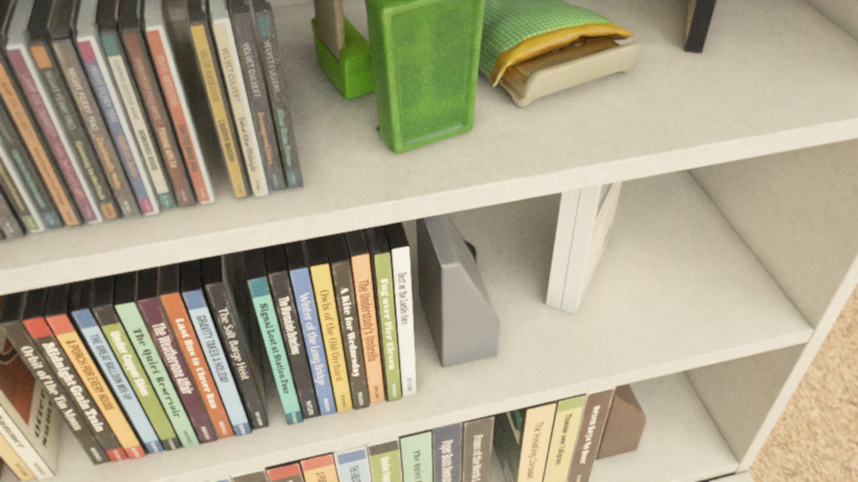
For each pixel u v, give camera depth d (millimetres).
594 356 697
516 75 534
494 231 820
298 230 464
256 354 656
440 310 634
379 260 536
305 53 596
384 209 469
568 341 710
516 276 771
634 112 530
